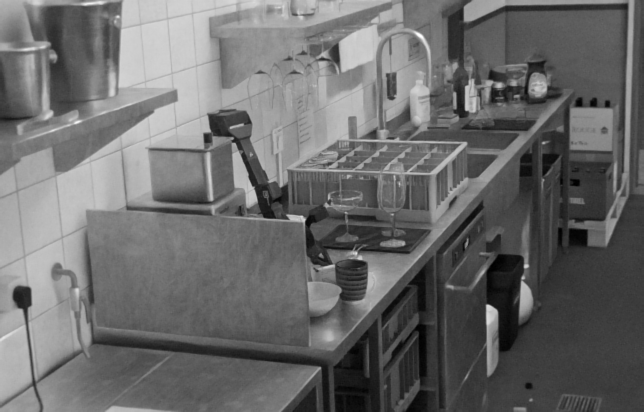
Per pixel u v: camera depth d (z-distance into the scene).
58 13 2.332
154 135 3.065
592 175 6.226
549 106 5.525
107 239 2.726
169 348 2.742
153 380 2.538
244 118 3.114
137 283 2.727
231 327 2.667
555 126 7.008
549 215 5.798
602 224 6.256
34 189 2.558
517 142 4.734
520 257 4.990
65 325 2.702
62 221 2.668
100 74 2.400
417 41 5.436
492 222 4.456
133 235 2.697
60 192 2.655
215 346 2.695
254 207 3.675
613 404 4.341
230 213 2.797
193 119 3.275
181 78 3.194
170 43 3.124
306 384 2.488
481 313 4.087
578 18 7.232
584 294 5.554
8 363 2.499
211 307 2.672
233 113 3.080
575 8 7.224
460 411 3.841
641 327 5.101
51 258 2.633
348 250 3.337
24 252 2.535
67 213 2.686
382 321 3.206
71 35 2.348
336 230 3.527
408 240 3.387
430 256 3.362
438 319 3.597
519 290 4.967
